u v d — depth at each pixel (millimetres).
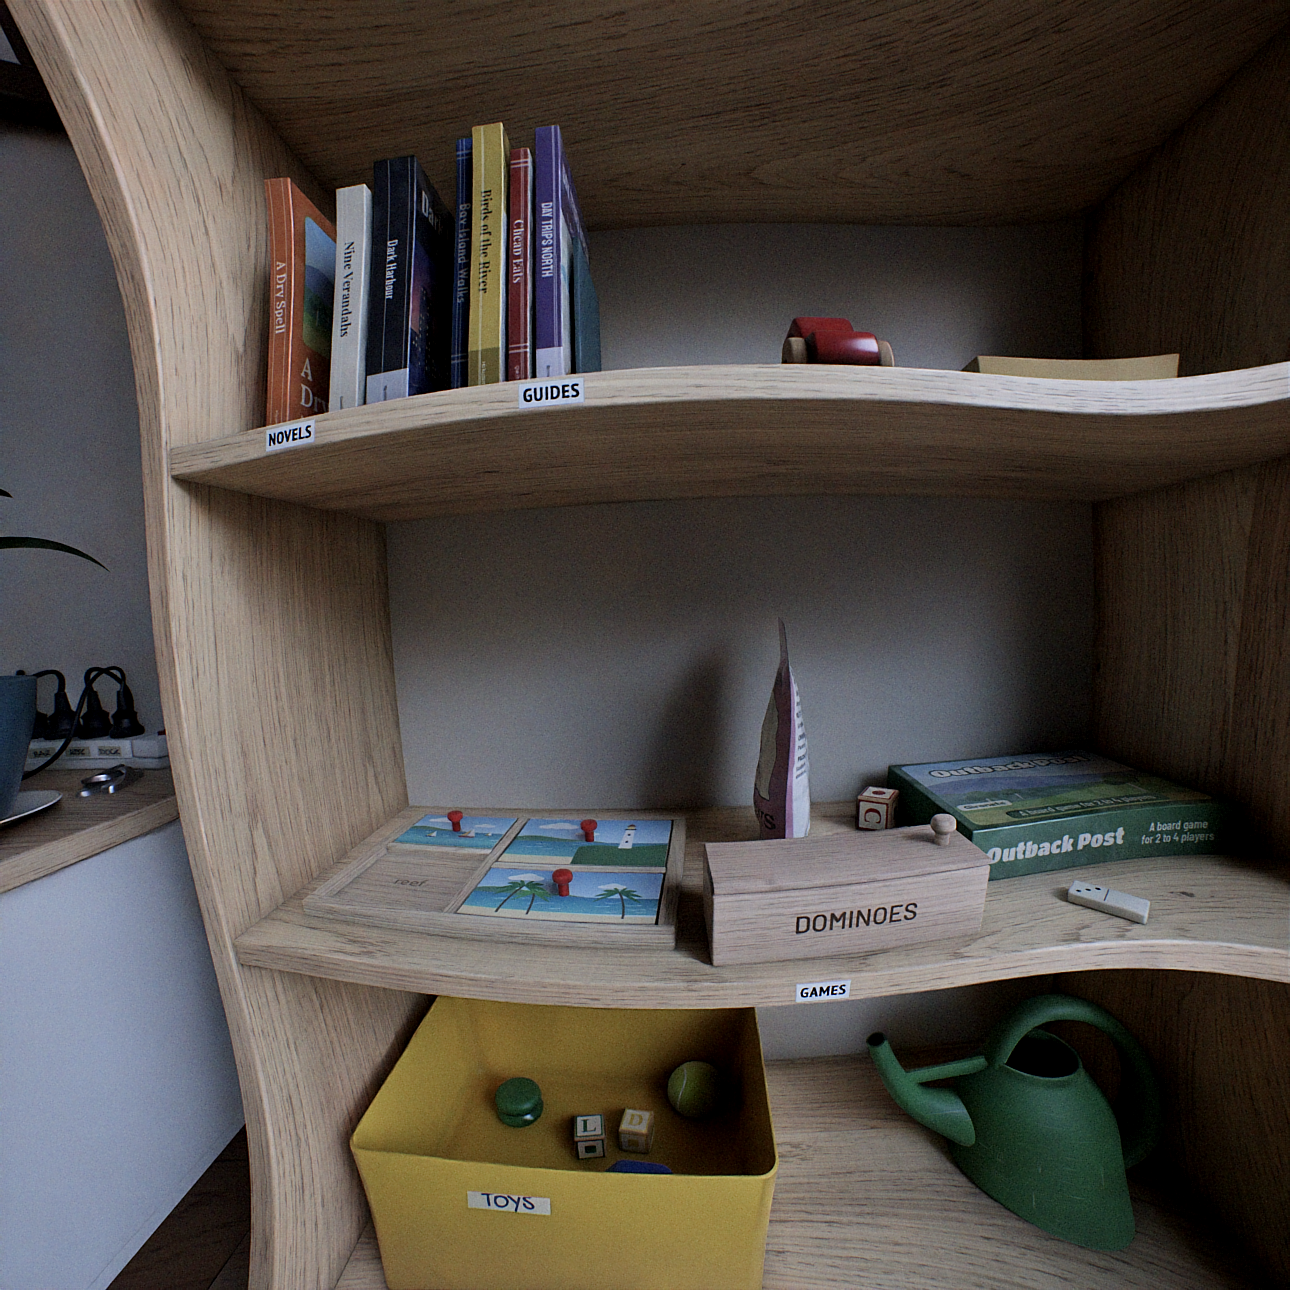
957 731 571
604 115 379
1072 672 554
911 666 568
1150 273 436
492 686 603
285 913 372
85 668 674
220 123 336
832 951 319
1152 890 330
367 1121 403
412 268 314
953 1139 451
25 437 643
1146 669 465
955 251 514
